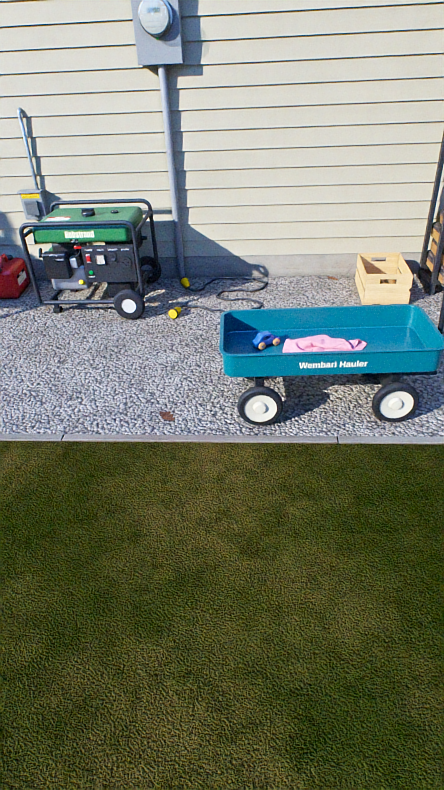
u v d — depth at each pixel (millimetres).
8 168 3310
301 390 2393
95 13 2813
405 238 3412
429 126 3028
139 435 2154
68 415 2303
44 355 2782
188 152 3194
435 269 3138
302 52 2855
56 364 2694
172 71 2951
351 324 2325
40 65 2970
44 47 2915
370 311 2287
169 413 2281
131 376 2562
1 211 3468
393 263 3375
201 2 2758
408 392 2061
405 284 3051
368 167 3177
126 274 3007
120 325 3054
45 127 3158
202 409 2299
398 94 2941
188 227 3460
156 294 3427
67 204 3274
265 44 2849
